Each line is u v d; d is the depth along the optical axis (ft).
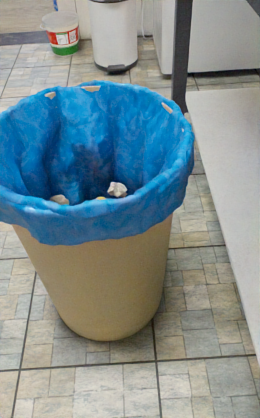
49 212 1.599
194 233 3.685
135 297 2.464
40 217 1.625
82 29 7.238
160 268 2.518
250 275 2.417
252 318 2.205
